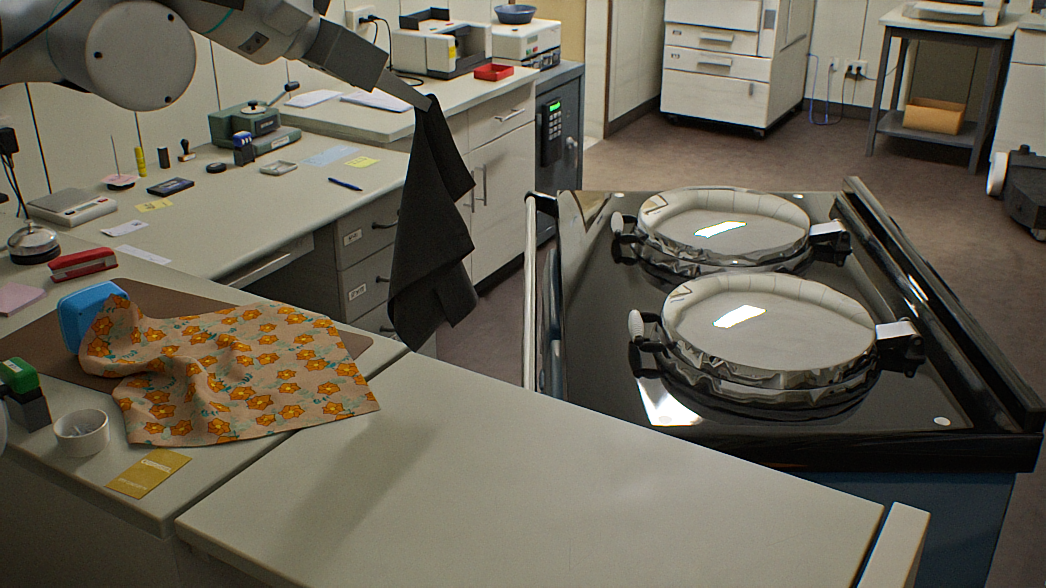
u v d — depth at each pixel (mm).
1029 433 1432
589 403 1507
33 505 1227
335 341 1411
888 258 1969
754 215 1968
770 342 1525
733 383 1504
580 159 4169
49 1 934
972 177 4824
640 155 5114
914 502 1490
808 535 1048
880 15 5393
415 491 1116
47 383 1317
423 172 1165
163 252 2271
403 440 1204
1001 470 1455
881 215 2063
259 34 947
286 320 1465
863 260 1960
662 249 1923
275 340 1413
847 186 2249
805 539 1043
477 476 1141
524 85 3554
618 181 4776
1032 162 4444
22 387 1187
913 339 1608
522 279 3824
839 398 1501
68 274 1603
